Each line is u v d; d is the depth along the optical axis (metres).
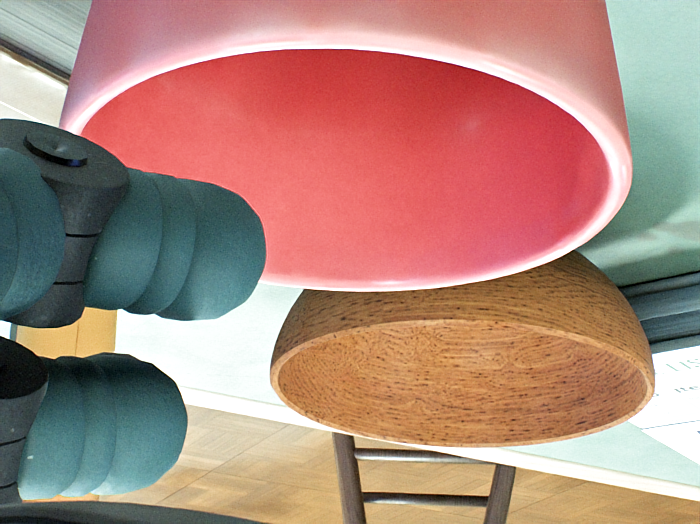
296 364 0.612
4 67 0.448
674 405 0.680
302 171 0.403
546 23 0.319
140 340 0.721
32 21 0.459
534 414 0.640
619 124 0.331
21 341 0.627
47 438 0.148
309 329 0.560
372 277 0.399
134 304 0.153
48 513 0.086
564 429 0.633
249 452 3.517
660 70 0.507
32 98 0.463
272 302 0.678
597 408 0.624
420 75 0.407
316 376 0.624
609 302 0.561
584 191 0.365
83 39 0.343
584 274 0.562
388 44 0.304
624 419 0.612
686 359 0.635
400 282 0.398
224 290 0.154
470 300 0.540
